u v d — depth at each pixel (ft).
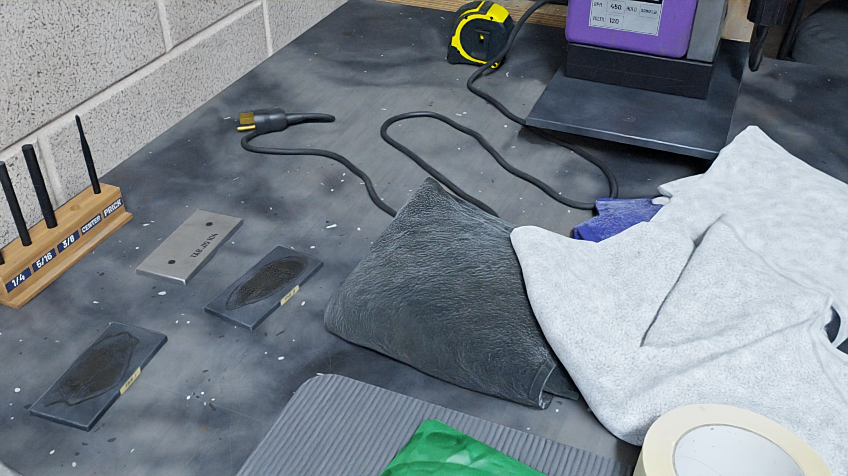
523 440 1.892
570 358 1.849
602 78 3.092
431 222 2.299
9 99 2.471
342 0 4.298
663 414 1.732
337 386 2.031
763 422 1.734
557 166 2.914
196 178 2.850
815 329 1.993
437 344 2.014
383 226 2.614
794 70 3.569
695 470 1.795
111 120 2.897
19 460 1.864
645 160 2.947
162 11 3.027
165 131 3.125
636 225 2.224
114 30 2.811
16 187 2.574
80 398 1.990
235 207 2.703
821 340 2.030
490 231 2.291
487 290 2.058
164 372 2.090
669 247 2.153
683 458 1.750
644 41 2.937
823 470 1.637
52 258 2.398
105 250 2.511
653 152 2.994
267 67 3.598
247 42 3.571
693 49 2.918
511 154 2.982
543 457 1.853
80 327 2.228
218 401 2.009
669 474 1.600
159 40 3.036
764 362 1.922
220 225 2.582
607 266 2.193
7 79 2.448
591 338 1.830
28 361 2.122
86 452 1.883
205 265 2.450
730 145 2.483
